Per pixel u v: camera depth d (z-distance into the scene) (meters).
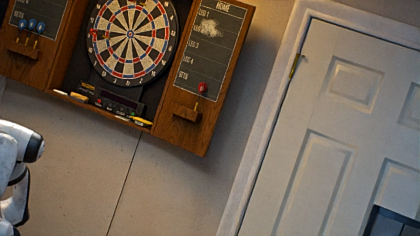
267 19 4.620
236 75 4.666
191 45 4.649
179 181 4.752
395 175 4.327
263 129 4.579
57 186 5.036
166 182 4.781
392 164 4.347
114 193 4.896
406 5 4.352
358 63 4.428
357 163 4.399
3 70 5.047
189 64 4.642
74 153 5.007
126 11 4.890
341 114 4.444
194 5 4.668
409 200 4.294
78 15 4.990
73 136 5.017
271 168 4.565
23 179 3.686
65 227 5.000
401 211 4.305
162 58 4.789
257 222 4.576
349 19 4.444
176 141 4.631
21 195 3.756
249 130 4.619
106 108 4.900
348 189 4.408
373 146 4.374
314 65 4.513
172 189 4.765
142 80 4.827
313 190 4.476
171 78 4.698
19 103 5.166
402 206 4.305
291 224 4.509
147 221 4.809
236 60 4.501
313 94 4.505
